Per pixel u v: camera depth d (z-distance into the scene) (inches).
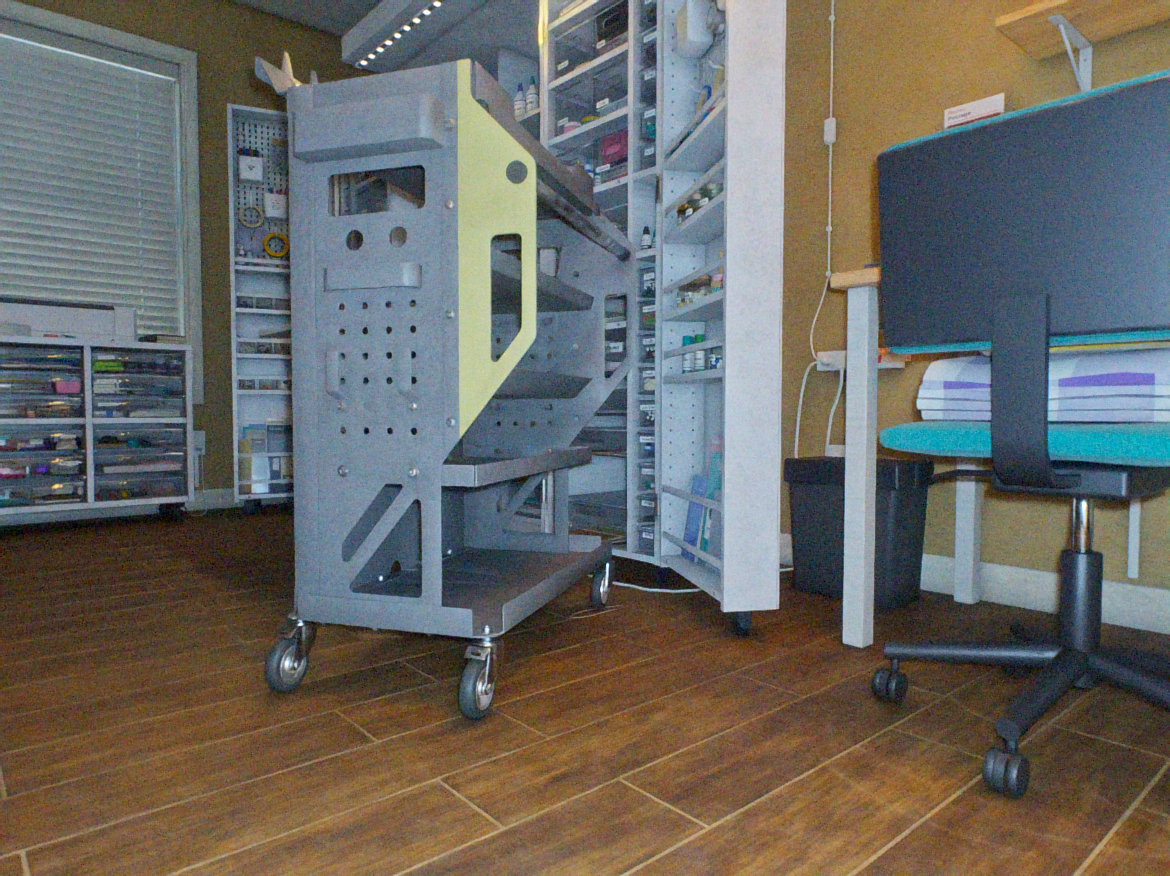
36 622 66.86
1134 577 65.27
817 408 88.69
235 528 119.52
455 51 110.79
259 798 36.67
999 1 72.60
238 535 112.91
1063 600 44.13
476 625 48.92
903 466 70.19
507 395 57.89
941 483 78.01
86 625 65.94
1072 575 43.54
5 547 103.02
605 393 71.35
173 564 91.83
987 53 73.54
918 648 48.30
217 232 142.49
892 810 35.61
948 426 42.56
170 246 139.04
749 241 59.32
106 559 94.85
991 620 67.68
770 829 33.99
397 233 121.26
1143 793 37.27
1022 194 36.47
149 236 136.85
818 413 88.61
